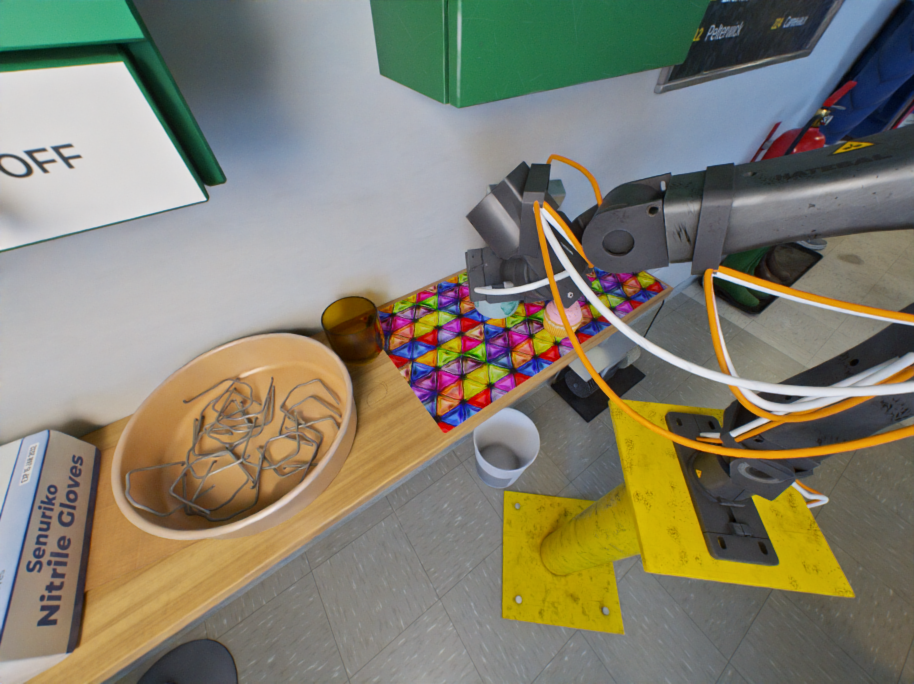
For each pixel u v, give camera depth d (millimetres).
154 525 295
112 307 349
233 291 413
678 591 1039
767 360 1647
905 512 1201
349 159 394
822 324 1817
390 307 574
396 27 296
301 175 374
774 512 415
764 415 218
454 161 481
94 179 143
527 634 967
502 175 553
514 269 359
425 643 951
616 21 315
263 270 419
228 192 344
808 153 207
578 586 1032
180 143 165
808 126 1051
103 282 331
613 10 306
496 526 1148
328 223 429
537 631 972
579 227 324
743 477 352
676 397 1498
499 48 266
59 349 345
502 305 520
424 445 415
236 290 415
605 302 592
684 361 216
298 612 990
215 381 446
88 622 302
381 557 1084
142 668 908
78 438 413
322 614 988
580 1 281
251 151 333
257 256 403
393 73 333
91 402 399
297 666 916
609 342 1434
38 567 286
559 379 1512
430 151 449
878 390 183
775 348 1699
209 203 341
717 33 636
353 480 387
